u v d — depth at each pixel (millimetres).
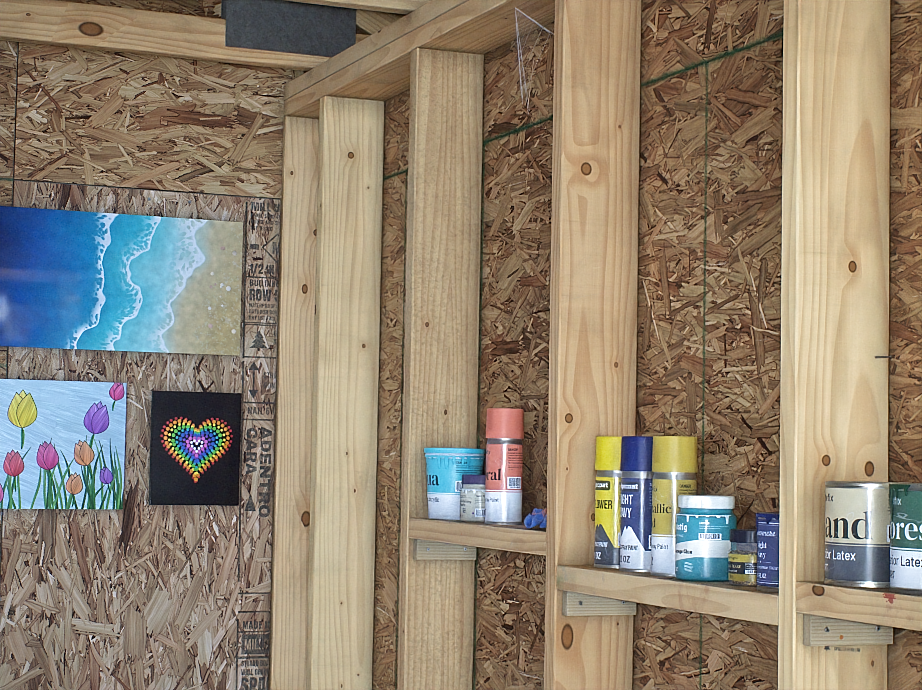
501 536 3163
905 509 2163
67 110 4195
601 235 3027
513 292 3499
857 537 2263
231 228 4308
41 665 4113
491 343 3582
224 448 4276
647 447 2826
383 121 4168
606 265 3028
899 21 2427
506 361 3515
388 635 4019
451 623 3582
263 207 4360
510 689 3439
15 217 4120
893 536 2183
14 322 4108
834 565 2284
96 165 4214
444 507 3479
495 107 3611
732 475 2758
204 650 4255
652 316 3002
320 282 4094
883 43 2436
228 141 4336
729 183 2801
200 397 4261
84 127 4208
